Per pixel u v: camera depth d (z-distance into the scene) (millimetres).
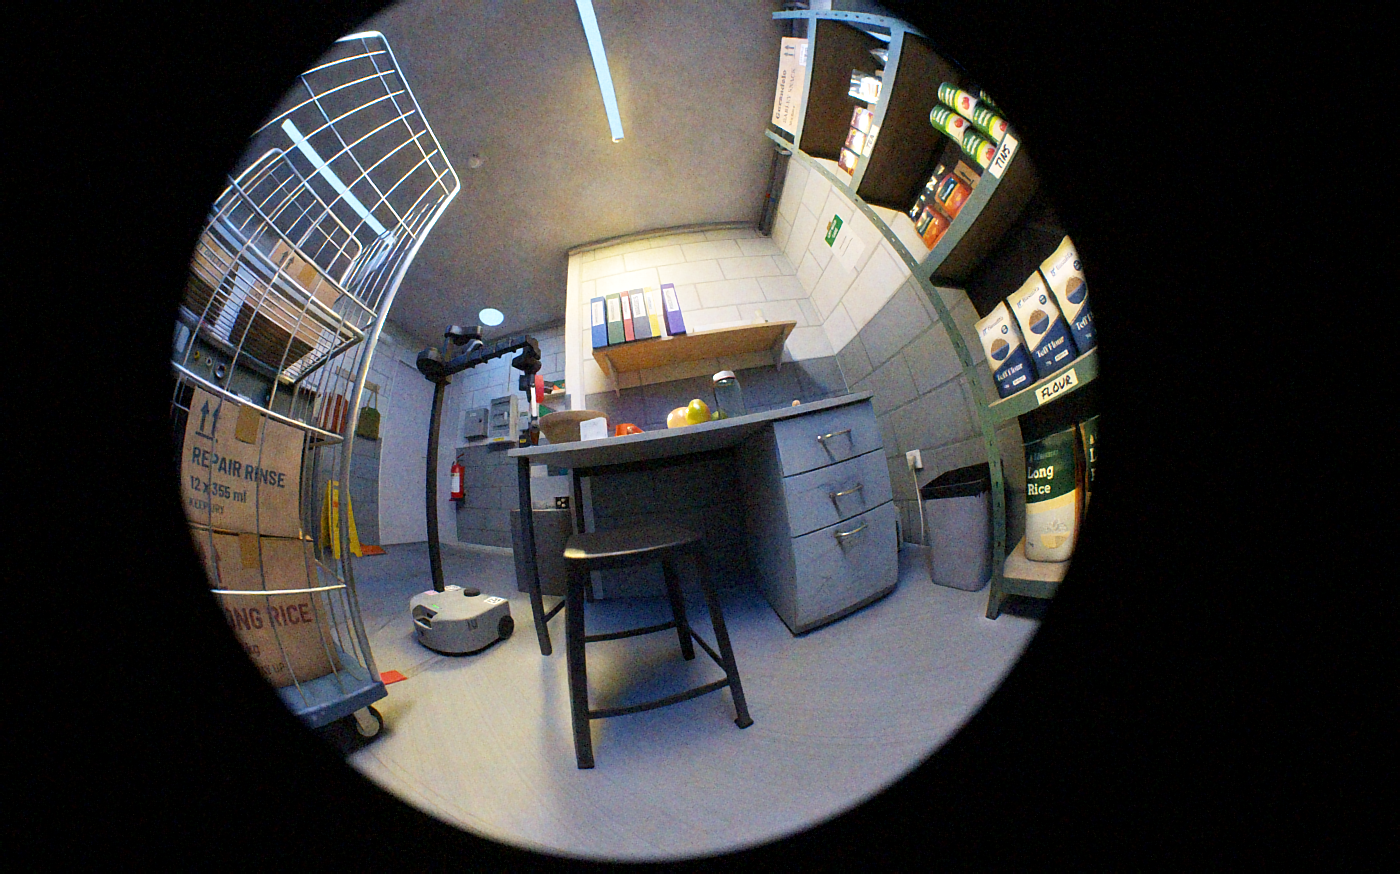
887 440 890
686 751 177
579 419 866
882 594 437
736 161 1212
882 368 888
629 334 1188
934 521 395
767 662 408
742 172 1290
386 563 1113
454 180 595
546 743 193
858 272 896
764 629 575
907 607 324
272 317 183
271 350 241
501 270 1933
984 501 227
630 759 167
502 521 2137
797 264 1432
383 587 749
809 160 581
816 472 617
